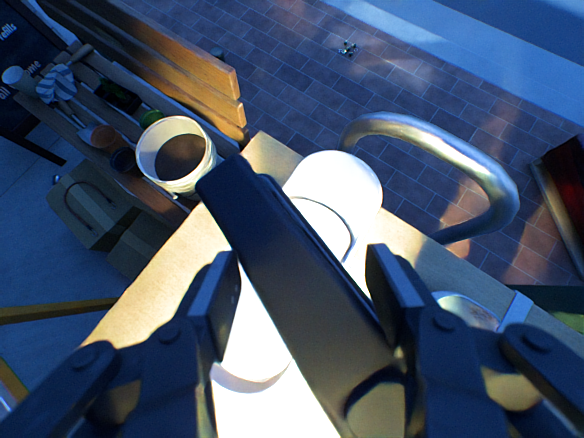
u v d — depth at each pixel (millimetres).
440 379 53
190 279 502
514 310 453
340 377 86
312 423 431
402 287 79
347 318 91
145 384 55
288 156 555
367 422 80
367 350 86
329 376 87
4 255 1340
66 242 1338
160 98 970
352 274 486
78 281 1283
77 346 1206
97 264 1299
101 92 975
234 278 103
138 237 1090
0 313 564
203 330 73
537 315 451
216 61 541
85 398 55
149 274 509
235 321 235
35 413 51
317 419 432
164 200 866
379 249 98
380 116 526
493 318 390
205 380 73
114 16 639
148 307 494
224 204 120
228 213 118
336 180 294
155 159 768
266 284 103
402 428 78
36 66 1185
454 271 477
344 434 82
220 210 119
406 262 97
